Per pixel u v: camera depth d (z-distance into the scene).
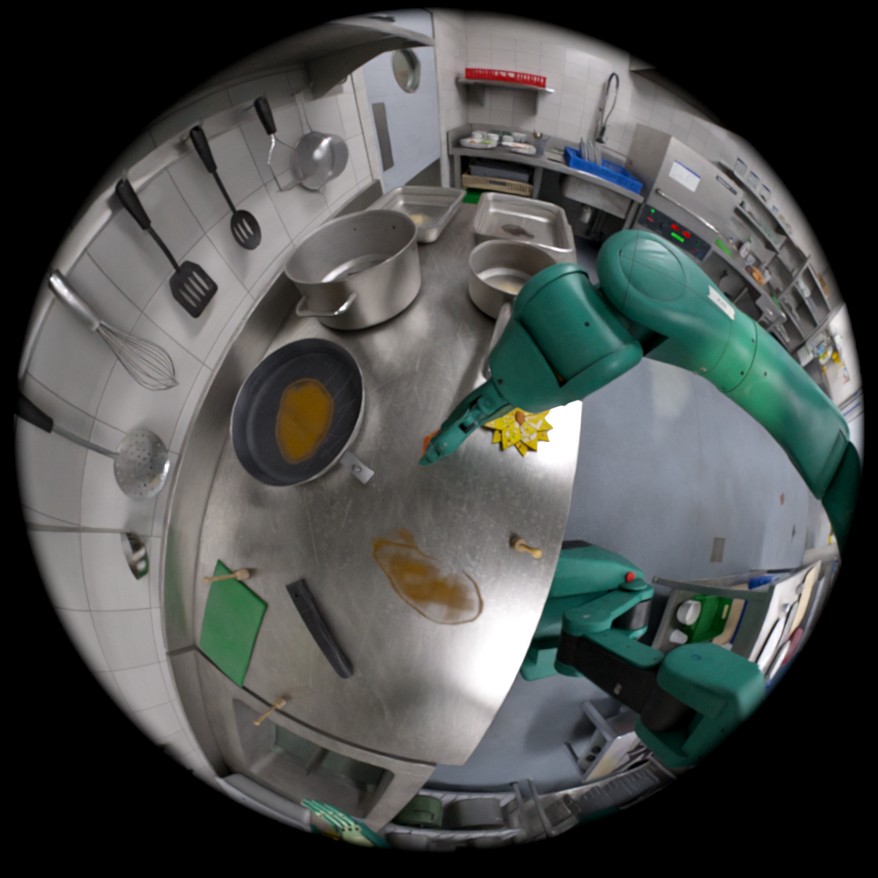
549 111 0.784
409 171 0.805
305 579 0.361
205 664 0.271
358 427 0.405
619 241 0.126
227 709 0.222
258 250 0.387
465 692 0.289
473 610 0.341
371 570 0.367
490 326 0.495
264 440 0.436
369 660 0.315
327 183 0.459
